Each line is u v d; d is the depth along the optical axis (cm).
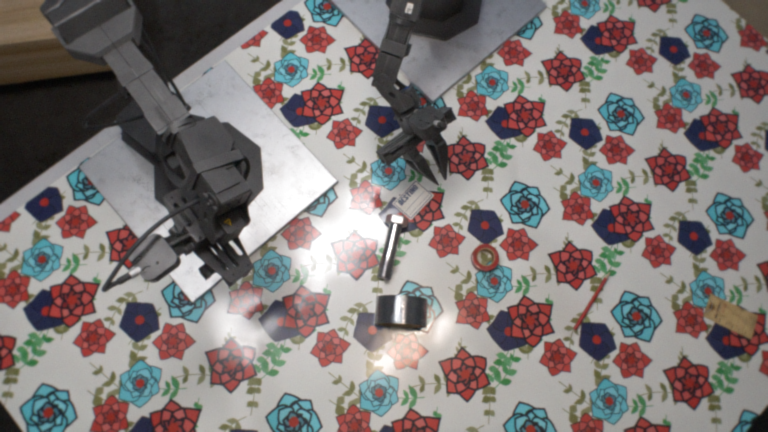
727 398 109.6
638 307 113.4
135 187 112.4
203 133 72.1
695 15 132.8
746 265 117.1
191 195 80.8
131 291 108.4
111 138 116.6
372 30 125.0
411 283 112.0
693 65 129.1
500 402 106.9
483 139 121.1
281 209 112.9
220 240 74.7
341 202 115.5
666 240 117.5
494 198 117.7
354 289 111.0
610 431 106.7
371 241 113.7
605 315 112.5
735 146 124.3
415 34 125.1
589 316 112.3
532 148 121.3
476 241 115.0
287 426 103.6
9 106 191.8
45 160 187.6
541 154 121.0
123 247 110.5
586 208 118.3
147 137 109.6
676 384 109.7
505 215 116.9
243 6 207.4
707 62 129.6
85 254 109.7
